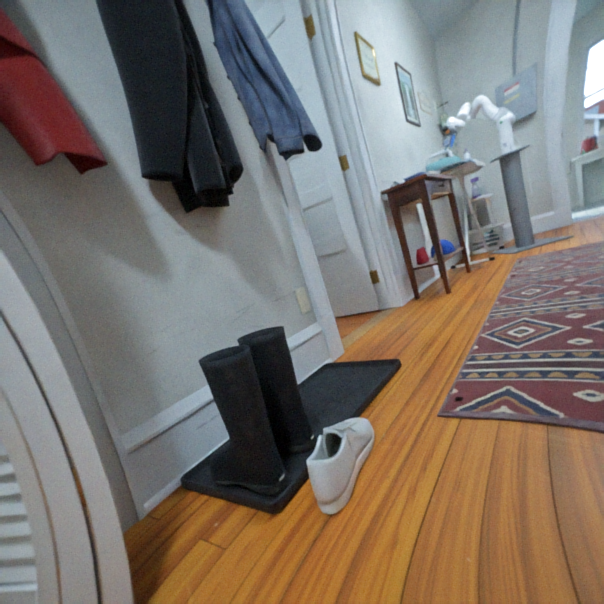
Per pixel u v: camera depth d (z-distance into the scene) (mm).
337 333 1638
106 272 893
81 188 884
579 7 5336
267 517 715
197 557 681
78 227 863
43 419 524
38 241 803
